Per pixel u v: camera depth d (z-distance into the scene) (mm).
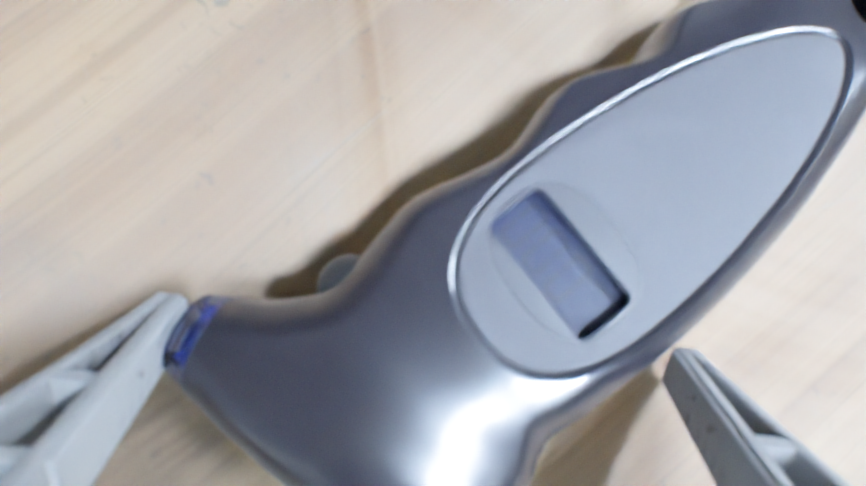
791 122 92
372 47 120
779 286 116
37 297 107
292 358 82
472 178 89
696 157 90
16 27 116
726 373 113
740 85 92
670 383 103
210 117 115
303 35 120
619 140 90
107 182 112
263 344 83
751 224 88
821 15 96
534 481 107
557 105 90
